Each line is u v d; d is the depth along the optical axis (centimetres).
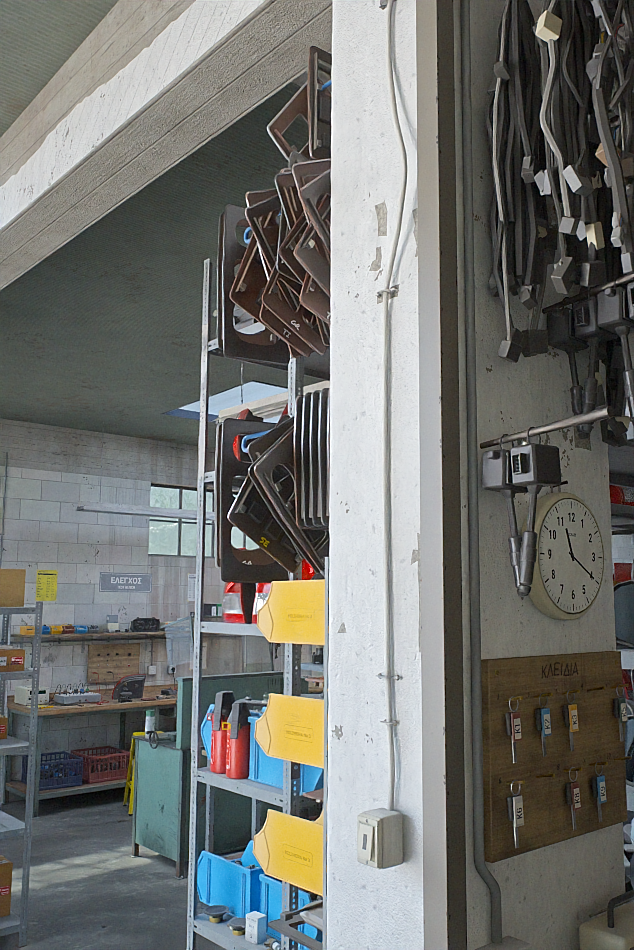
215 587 949.1
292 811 286.7
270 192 179.7
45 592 820.9
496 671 132.0
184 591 922.5
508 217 138.2
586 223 133.9
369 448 143.6
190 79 233.2
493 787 129.2
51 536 830.5
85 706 761.2
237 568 185.0
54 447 841.2
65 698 771.0
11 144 330.3
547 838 136.8
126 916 504.8
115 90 262.0
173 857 580.4
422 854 127.2
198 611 339.4
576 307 144.6
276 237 179.8
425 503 132.3
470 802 128.3
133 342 594.2
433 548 130.2
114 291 501.8
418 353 137.4
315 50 200.6
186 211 404.9
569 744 143.1
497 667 132.6
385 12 151.1
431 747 126.9
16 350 607.5
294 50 220.5
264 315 172.5
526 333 138.6
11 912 477.5
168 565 912.7
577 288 161.9
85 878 571.8
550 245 141.2
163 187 382.0
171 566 915.3
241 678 619.9
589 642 153.0
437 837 124.4
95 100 272.9
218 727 323.0
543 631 144.5
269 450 164.8
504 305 137.4
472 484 133.2
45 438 836.0
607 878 150.1
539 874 137.2
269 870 156.6
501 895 131.1
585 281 130.3
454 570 130.0
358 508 144.7
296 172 162.1
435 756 126.1
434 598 129.1
